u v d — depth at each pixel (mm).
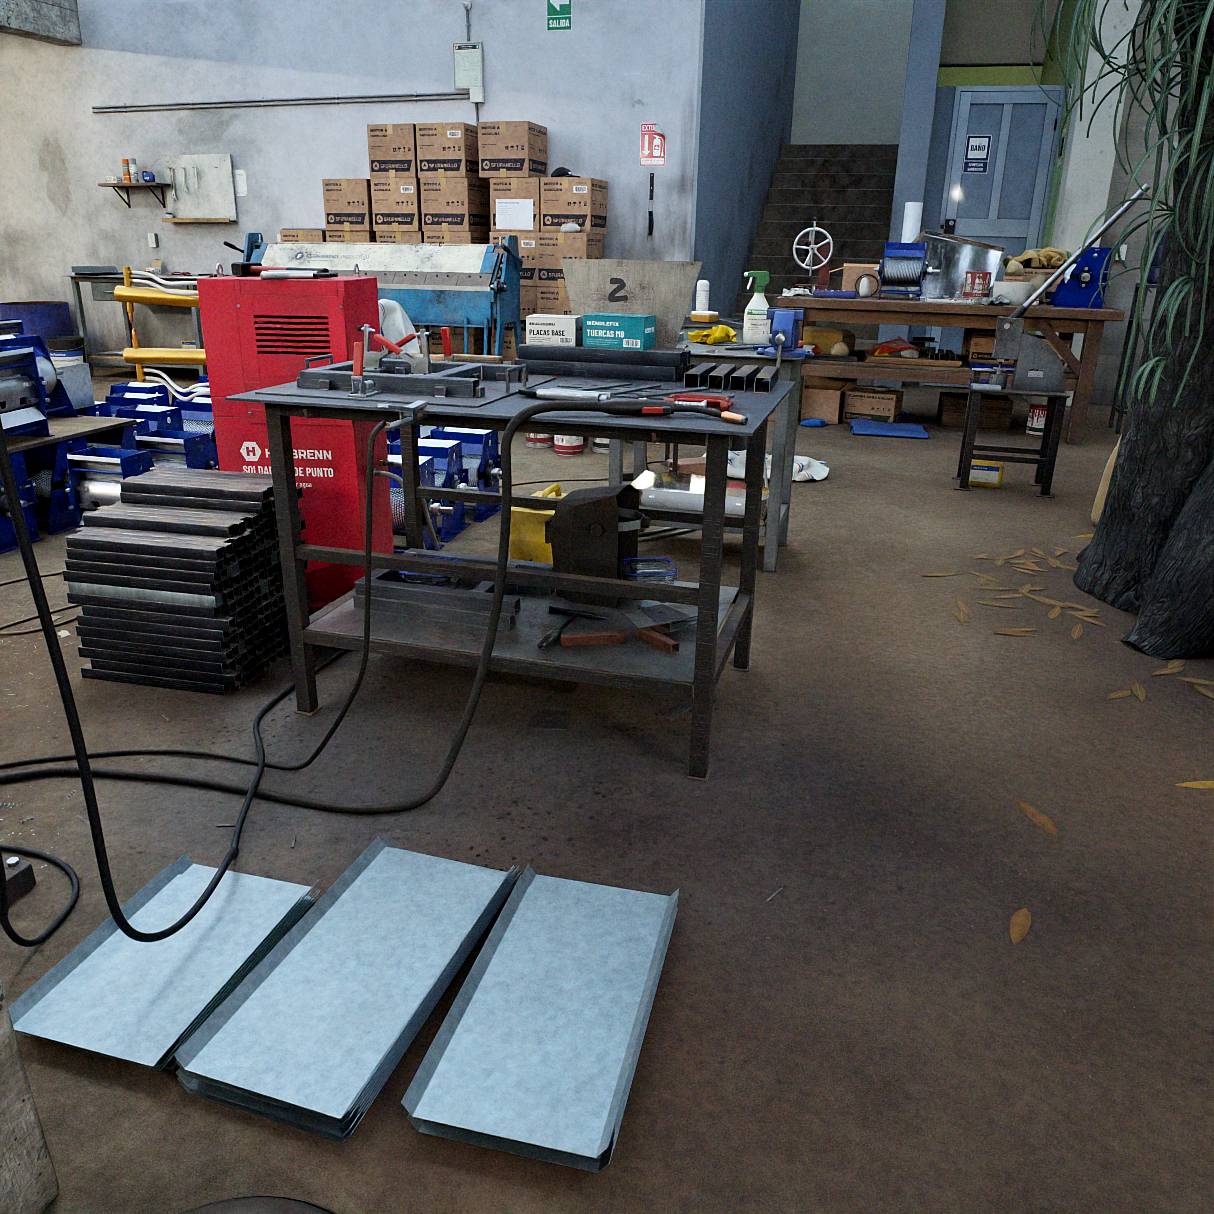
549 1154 1282
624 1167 1273
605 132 7154
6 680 2636
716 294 8504
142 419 4678
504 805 2099
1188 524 2920
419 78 7401
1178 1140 1318
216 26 7711
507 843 1966
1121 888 1854
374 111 7587
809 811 2097
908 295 7071
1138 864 1928
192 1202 1210
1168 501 3156
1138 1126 1340
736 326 4660
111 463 3717
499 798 2125
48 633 1212
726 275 8875
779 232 10345
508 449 1961
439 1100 1310
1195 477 3078
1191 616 2886
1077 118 7061
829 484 5004
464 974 1610
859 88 11799
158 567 2476
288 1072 1356
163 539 2495
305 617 2405
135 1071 1402
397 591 2474
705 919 1754
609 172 7244
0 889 1411
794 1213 1214
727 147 8211
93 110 8255
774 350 3327
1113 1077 1422
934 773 2257
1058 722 2512
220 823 2012
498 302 6645
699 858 1929
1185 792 2190
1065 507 4651
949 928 1739
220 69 7825
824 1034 1498
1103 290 5949
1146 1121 1348
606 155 7208
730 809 2100
